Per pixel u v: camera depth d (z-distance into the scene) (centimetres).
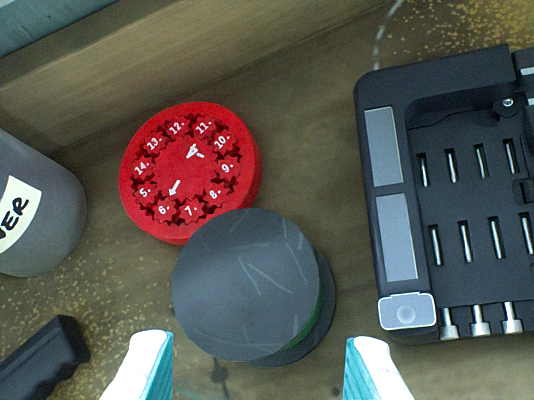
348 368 19.8
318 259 29.9
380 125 28.1
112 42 30.2
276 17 32.2
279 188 32.1
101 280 33.5
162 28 30.3
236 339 25.6
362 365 18.3
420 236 25.8
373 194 27.0
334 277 29.8
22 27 30.3
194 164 32.5
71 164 36.6
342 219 30.6
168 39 31.2
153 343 18.9
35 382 30.3
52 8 29.8
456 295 26.4
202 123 33.2
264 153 33.1
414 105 28.4
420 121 29.3
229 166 31.9
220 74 35.2
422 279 25.2
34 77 30.7
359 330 28.6
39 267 33.7
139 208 32.6
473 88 27.3
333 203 31.0
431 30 32.5
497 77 27.1
